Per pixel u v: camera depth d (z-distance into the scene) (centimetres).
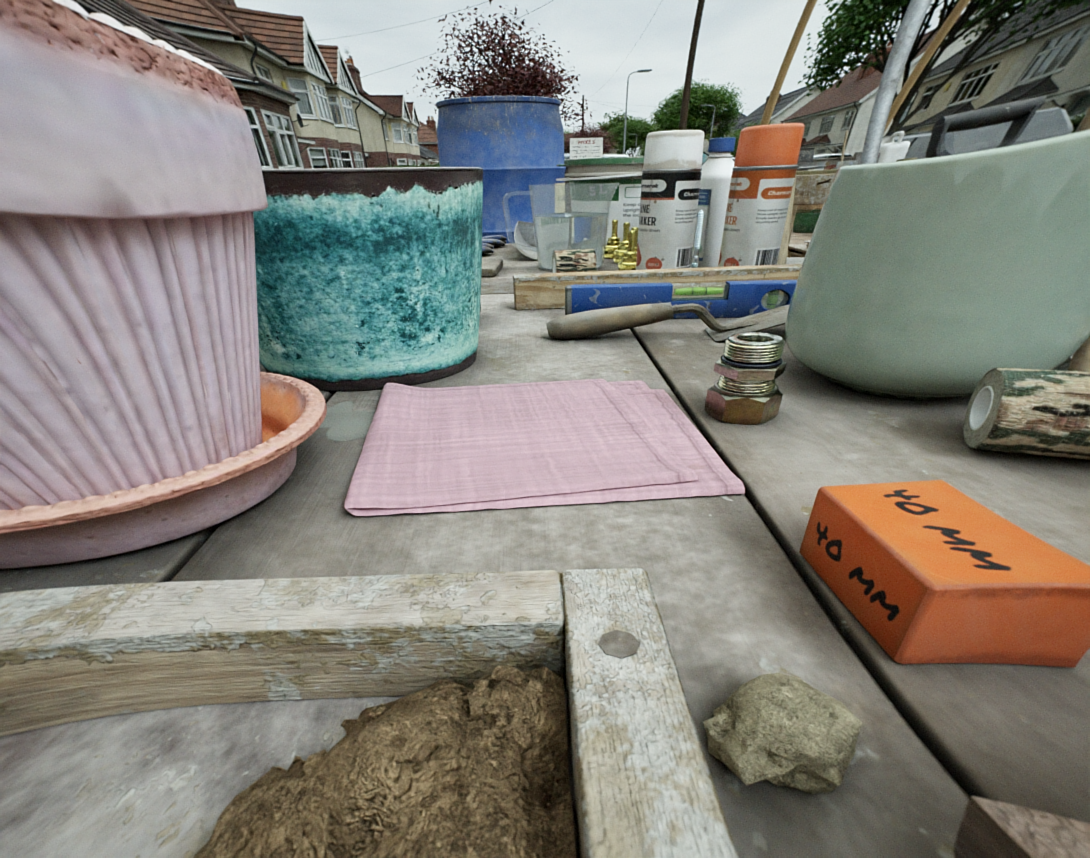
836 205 34.3
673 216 71.3
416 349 40.4
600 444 31.4
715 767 14.9
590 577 15.5
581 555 23.0
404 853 11.1
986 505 25.8
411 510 26.0
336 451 32.3
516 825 11.4
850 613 19.8
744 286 57.2
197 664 14.7
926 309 31.9
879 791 14.6
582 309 58.7
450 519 25.6
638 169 98.5
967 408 32.5
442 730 12.1
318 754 13.1
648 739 11.1
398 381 41.5
